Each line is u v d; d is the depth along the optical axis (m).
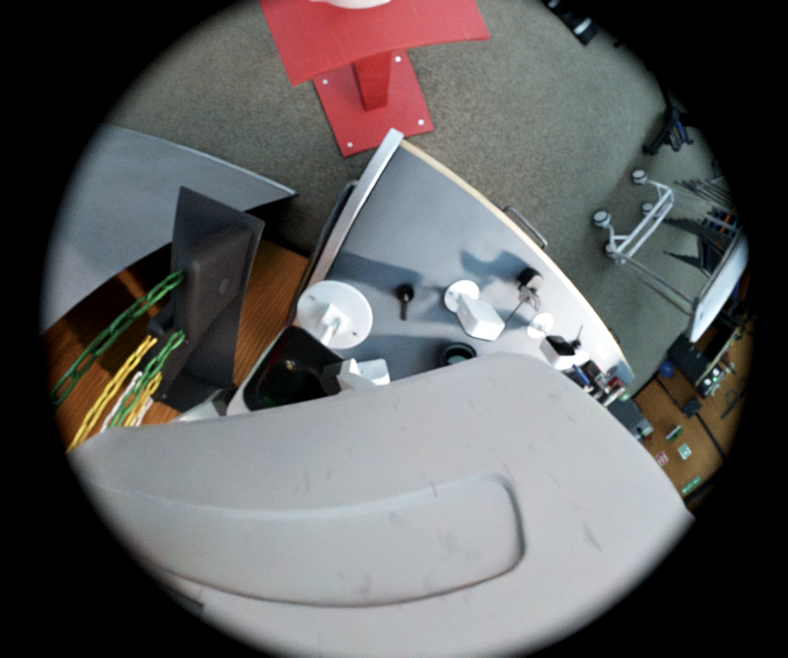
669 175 0.849
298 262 1.078
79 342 0.225
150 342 0.190
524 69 0.651
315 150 0.897
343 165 0.955
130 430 0.051
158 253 0.564
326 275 0.349
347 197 0.363
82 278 0.136
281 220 1.076
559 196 1.066
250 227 0.262
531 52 0.578
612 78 0.549
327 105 0.766
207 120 0.684
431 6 0.153
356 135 0.868
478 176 1.017
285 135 0.830
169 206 0.362
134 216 0.269
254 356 0.573
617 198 1.037
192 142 0.730
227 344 0.371
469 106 0.806
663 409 2.182
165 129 0.626
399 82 0.725
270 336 0.658
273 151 0.867
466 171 1.003
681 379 2.038
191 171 0.557
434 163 0.266
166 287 0.140
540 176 1.005
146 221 0.287
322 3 0.137
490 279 0.369
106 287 0.349
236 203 0.563
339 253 0.328
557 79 0.653
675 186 0.888
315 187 1.002
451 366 0.064
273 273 0.898
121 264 0.201
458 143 0.920
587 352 0.509
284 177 0.952
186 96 0.557
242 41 0.460
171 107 0.561
